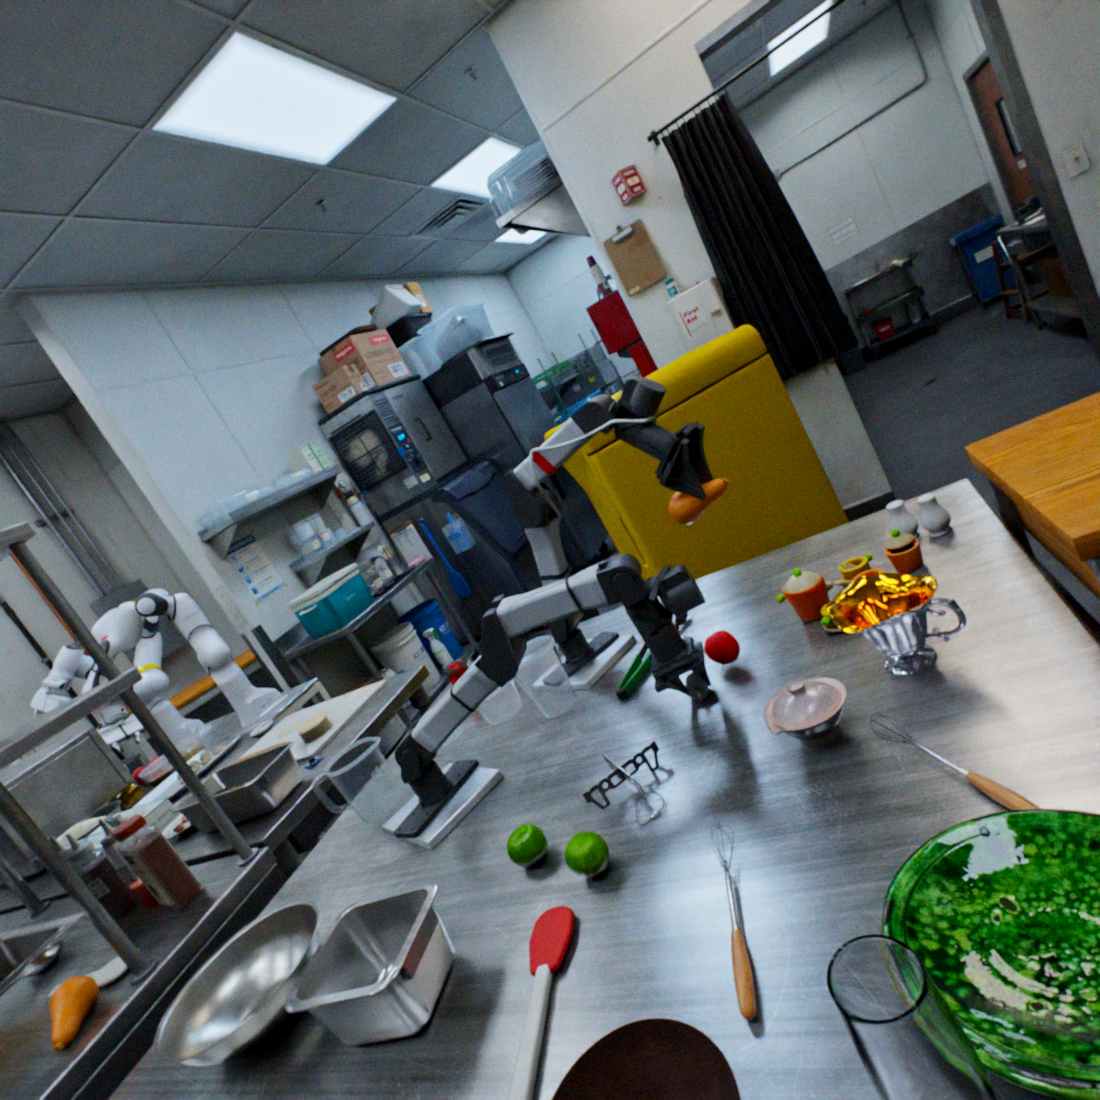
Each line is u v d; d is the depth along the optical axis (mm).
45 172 2711
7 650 4365
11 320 3625
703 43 3079
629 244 3491
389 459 4787
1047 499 925
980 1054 469
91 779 2380
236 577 3847
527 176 3555
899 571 1205
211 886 1407
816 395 3486
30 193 2780
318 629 3753
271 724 2382
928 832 696
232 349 4468
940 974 541
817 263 3201
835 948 634
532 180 3556
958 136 7064
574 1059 668
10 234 2957
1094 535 805
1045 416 1187
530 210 3611
